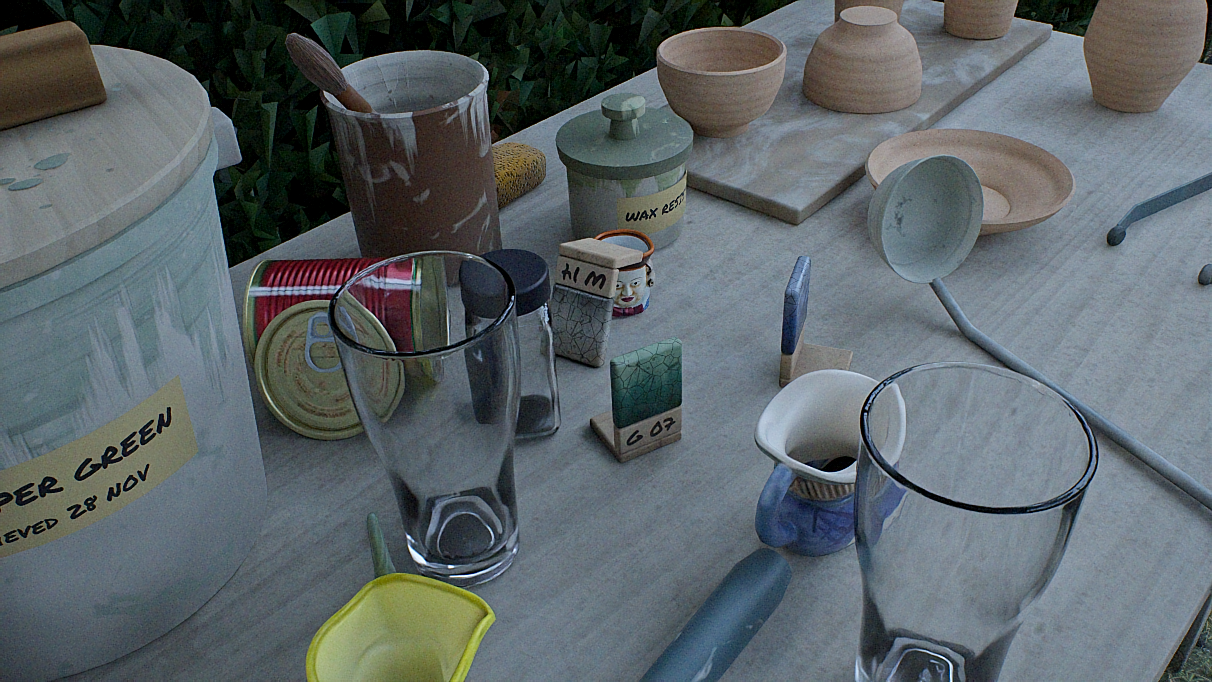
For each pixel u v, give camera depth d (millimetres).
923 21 1196
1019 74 1105
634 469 646
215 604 573
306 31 1286
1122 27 969
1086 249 826
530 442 670
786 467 534
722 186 906
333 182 1175
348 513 625
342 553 600
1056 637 534
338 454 668
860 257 830
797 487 554
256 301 674
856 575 572
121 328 453
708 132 973
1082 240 837
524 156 924
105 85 525
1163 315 752
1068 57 1136
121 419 471
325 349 671
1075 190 902
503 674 530
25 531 468
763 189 893
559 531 607
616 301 770
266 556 600
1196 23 957
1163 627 537
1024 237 844
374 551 469
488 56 1276
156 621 547
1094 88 1033
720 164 933
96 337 444
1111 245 829
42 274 409
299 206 1096
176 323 485
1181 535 586
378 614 476
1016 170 892
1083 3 2640
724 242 856
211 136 495
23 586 488
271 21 1049
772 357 731
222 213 1052
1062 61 1128
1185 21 952
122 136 476
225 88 1051
